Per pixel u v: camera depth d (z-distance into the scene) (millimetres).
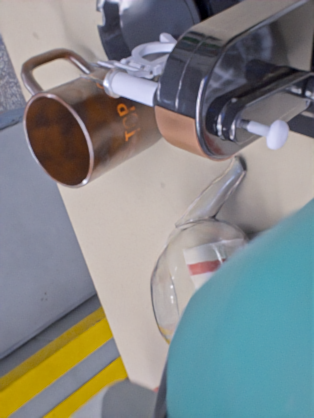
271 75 401
